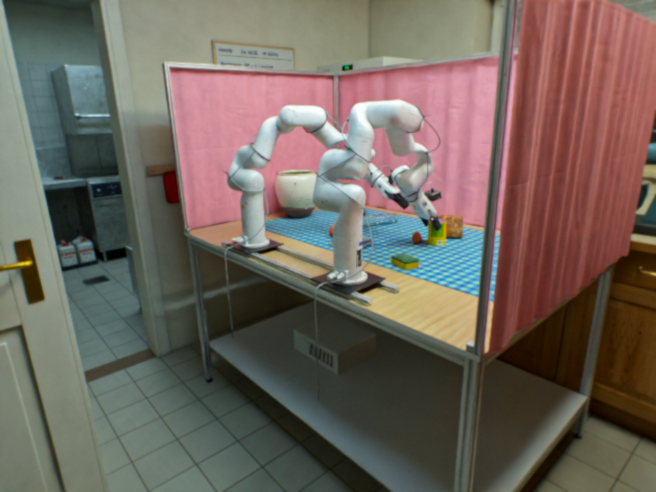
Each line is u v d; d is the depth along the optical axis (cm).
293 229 213.8
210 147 218.0
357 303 128.5
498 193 88.7
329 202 132.5
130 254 313.8
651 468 175.0
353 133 130.9
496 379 197.6
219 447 192.1
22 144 115.9
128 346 279.8
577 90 100.1
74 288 379.3
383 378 200.6
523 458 152.4
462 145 209.8
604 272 160.2
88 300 353.2
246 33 261.4
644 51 128.2
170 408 218.8
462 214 216.4
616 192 139.4
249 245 176.8
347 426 170.3
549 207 106.8
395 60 249.7
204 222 223.4
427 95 217.3
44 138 447.1
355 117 131.9
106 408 220.1
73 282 393.5
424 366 209.2
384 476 146.4
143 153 236.3
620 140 130.8
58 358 133.0
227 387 234.6
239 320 302.5
